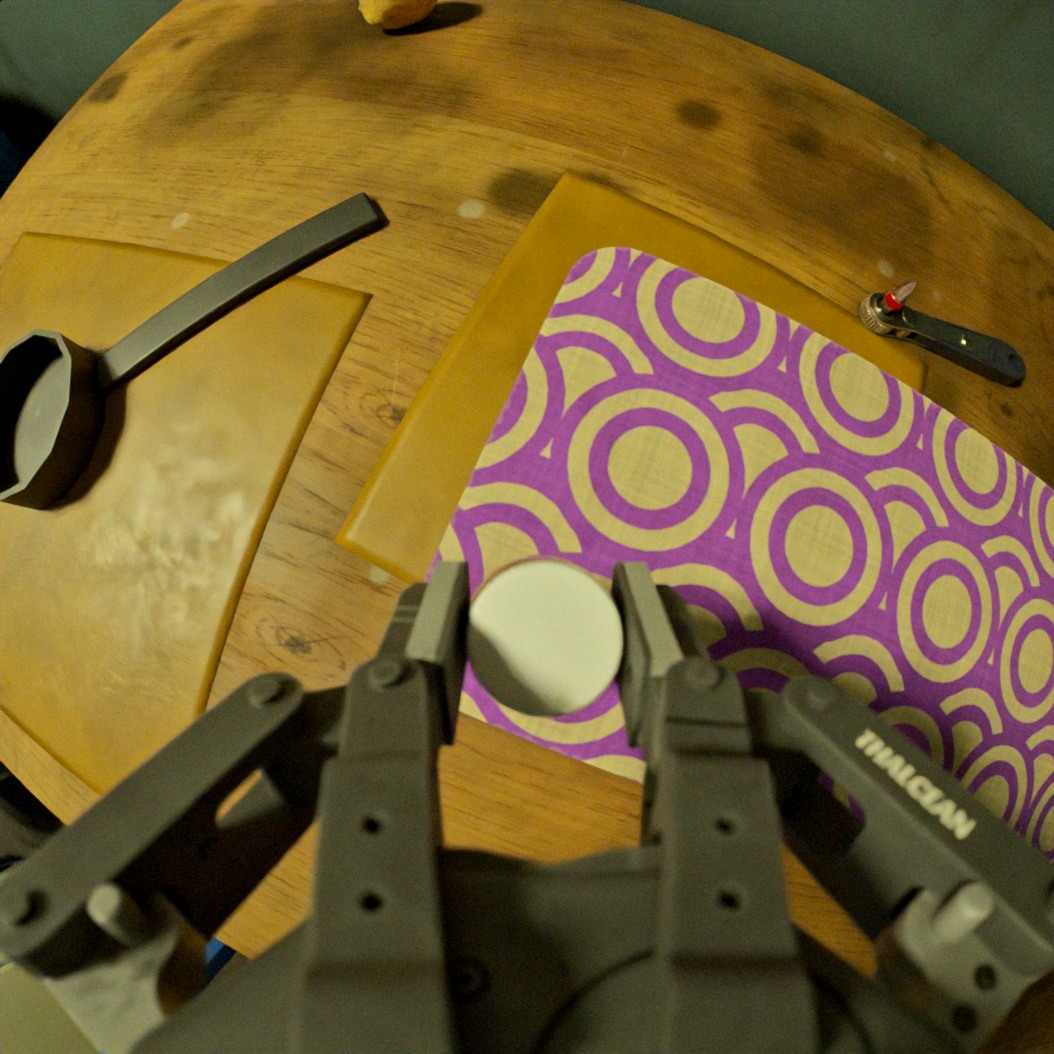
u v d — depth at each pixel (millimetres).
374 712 70
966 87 182
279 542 192
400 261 208
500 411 198
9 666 182
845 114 227
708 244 210
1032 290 213
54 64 368
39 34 302
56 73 388
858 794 57
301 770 71
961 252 214
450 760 181
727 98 225
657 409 196
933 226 216
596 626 98
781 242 211
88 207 218
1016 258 216
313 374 200
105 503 193
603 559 189
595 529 190
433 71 227
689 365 199
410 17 221
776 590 187
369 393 199
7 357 178
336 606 188
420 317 204
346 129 220
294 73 229
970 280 212
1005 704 179
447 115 221
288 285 206
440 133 219
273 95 226
